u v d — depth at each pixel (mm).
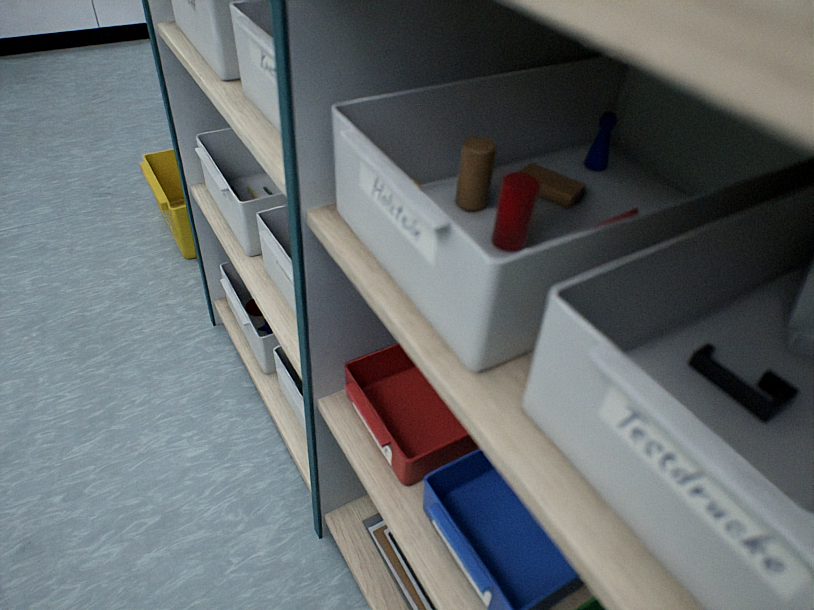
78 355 1200
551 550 603
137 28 2422
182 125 989
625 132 655
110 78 2163
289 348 787
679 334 451
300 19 441
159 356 1211
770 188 458
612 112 596
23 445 1043
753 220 412
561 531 333
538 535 614
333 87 488
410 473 627
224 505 984
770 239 447
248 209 863
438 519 564
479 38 532
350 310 662
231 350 1235
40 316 1273
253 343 1097
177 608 864
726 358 435
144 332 1257
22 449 1038
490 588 523
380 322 701
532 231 538
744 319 468
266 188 1048
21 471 1007
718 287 449
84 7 2237
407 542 603
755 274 473
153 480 1009
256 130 653
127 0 2293
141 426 1087
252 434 1088
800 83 122
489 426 381
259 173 1089
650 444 295
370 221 481
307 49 457
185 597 875
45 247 1442
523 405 388
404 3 475
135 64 2267
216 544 936
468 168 527
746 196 446
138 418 1099
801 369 431
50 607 855
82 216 1542
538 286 380
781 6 121
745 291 484
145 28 2436
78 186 1642
